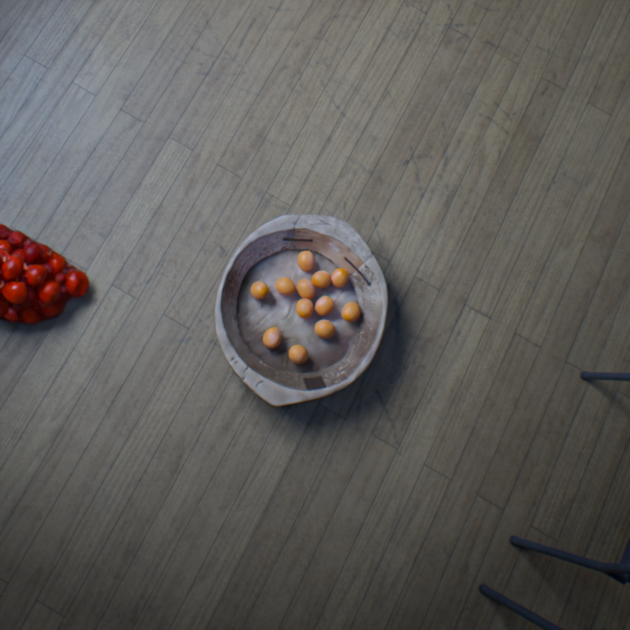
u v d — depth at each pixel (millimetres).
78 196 2518
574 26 2849
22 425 2333
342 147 2647
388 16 2785
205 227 2534
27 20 2649
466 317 2544
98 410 2364
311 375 2414
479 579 2351
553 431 2481
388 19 2783
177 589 2264
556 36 2831
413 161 2659
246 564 2298
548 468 2451
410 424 2443
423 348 2506
